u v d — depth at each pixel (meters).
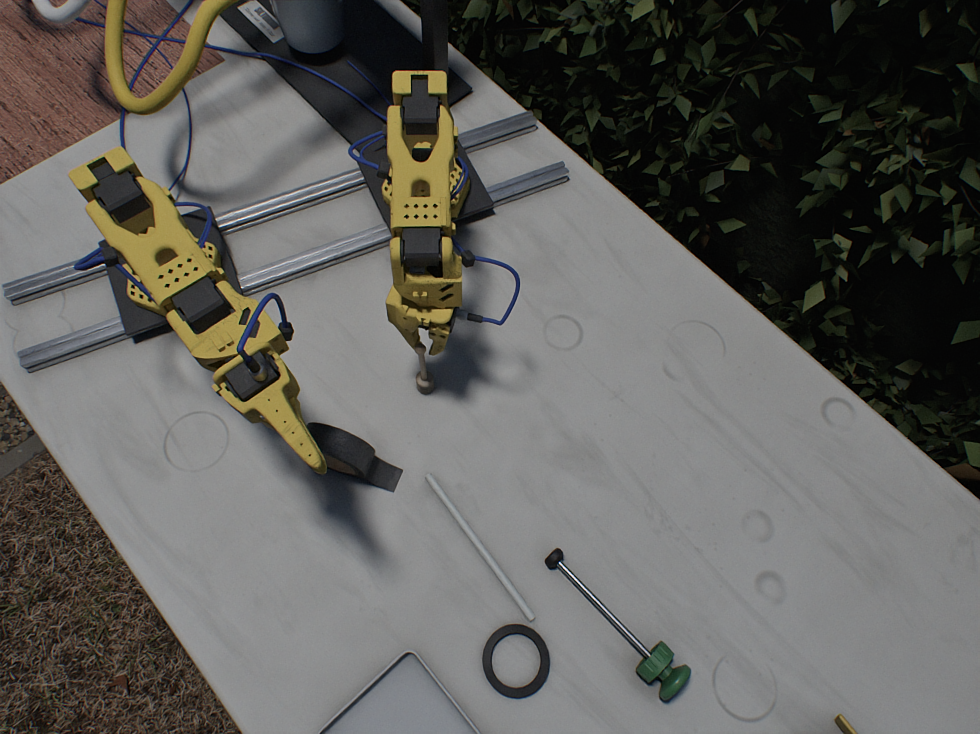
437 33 0.887
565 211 0.926
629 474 0.786
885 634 0.727
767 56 0.849
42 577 1.422
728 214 1.183
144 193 0.597
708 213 1.180
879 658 0.718
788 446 0.806
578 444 0.797
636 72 1.048
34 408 0.792
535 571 0.740
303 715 0.678
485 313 0.861
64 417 0.789
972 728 0.696
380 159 0.916
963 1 0.677
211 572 0.728
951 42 0.689
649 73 1.053
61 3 1.041
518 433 0.800
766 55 0.847
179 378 0.812
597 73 1.042
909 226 0.861
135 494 0.757
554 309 0.866
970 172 0.763
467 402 0.813
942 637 0.728
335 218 0.908
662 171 1.159
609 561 0.747
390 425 0.798
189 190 0.918
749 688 0.702
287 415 0.496
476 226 0.911
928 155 0.755
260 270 0.850
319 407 0.804
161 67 0.999
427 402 0.811
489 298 0.869
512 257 0.894
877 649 0.721
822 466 0.798
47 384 0.804
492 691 0.692
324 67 0.997
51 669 1.357
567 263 0.894
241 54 1.011
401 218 0.604
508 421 0.806
